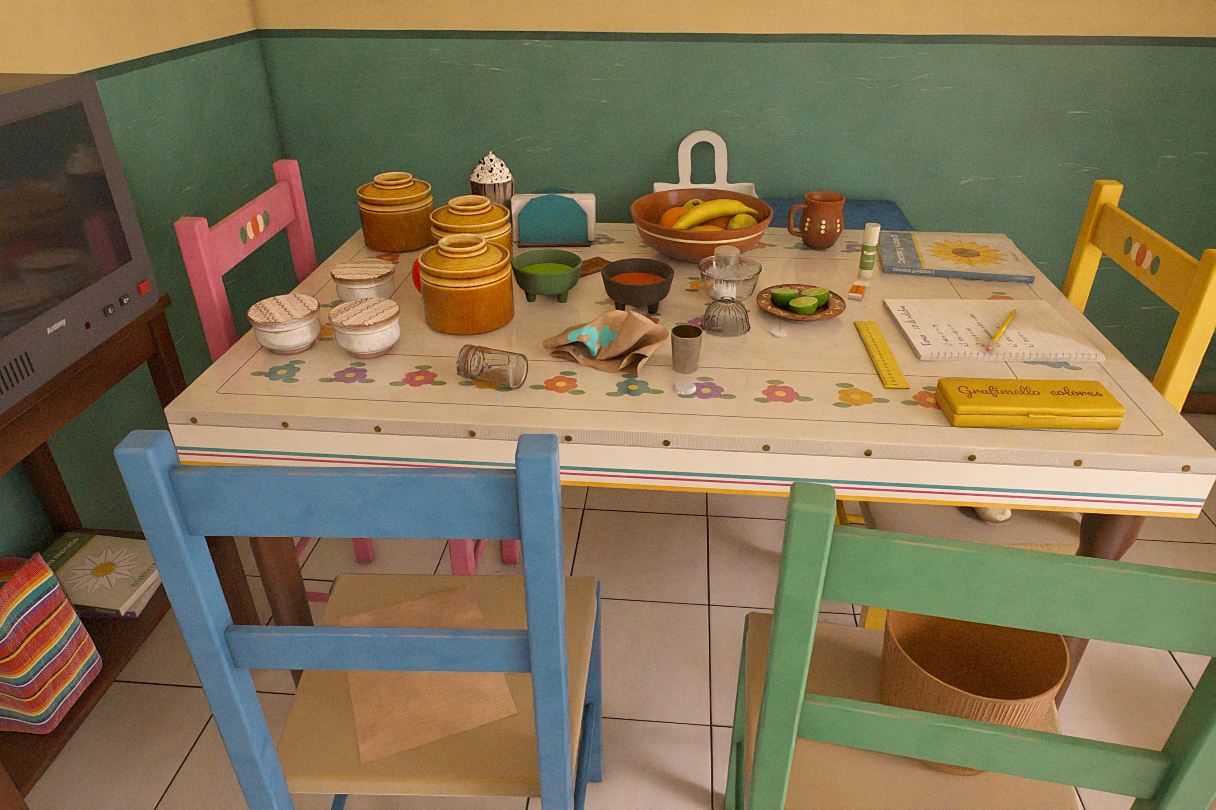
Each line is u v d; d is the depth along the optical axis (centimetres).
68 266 103.6
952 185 222.4
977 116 212.9
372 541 198.8
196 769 145.5
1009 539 130.1
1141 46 201.3
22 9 141.4
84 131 105.3
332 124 229.1
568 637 112.5
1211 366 242.3
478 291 119.7
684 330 113.5
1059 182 219.4
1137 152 213.8
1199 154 212.7
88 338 108.1
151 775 144.5
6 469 100.5
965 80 208.7
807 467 100.7
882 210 214.9
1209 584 57.3
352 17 214.3
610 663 166.1
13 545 144.7
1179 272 113.2
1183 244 224.9
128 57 168.6
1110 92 207.1
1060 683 85.0
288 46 219.5
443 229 137.1
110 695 159.4
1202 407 248.5
